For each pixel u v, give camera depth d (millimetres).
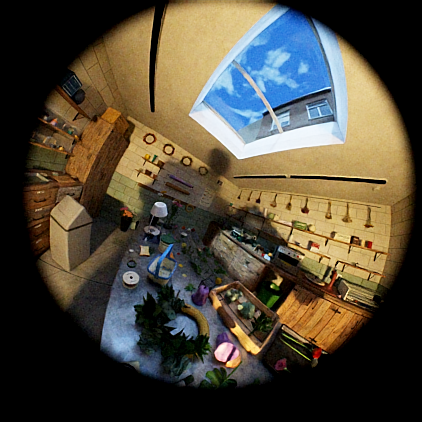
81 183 568
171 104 925
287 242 1455
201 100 1049
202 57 338
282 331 170
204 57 338
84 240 424
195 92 702
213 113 1285
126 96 763
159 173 2012
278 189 2171
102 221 1171
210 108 1231
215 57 330
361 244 463
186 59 356
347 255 623
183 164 2285
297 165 1115
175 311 219
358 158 390
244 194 3199
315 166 918
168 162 2102
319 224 1246
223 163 2186
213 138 1428
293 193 1928
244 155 1647
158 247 667
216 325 224
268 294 993
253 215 2577
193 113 1104
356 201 766
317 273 881
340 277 540
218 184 3045
